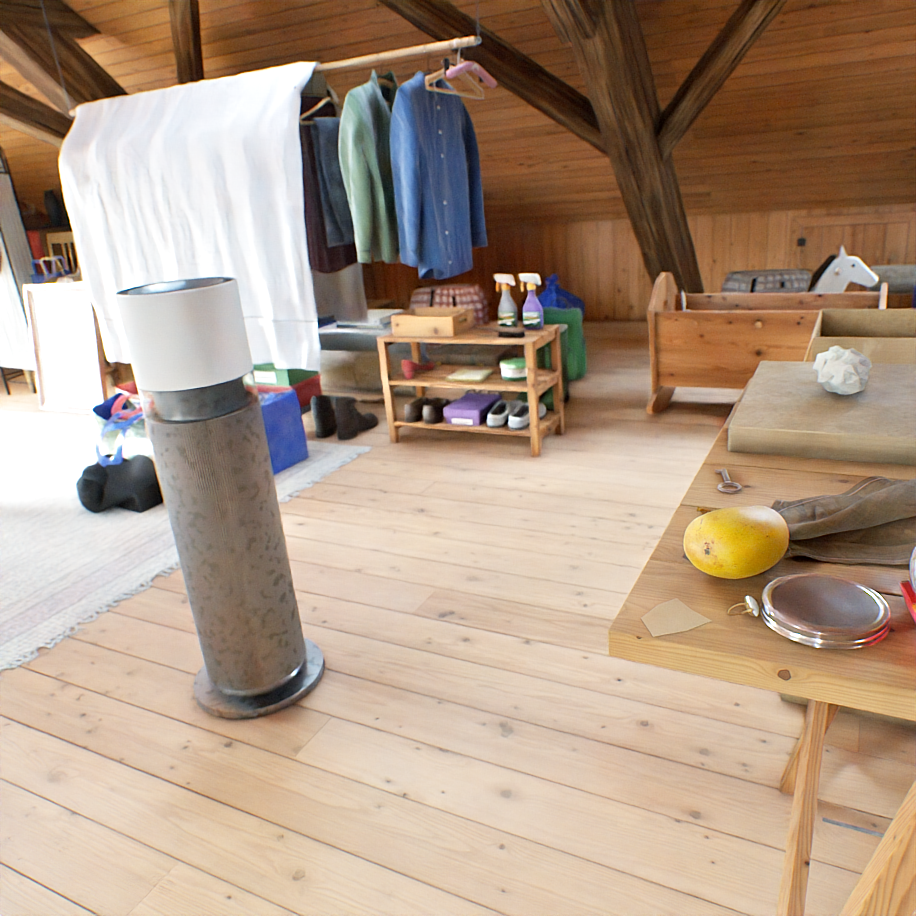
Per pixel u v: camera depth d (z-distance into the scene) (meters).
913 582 0.649
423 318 3.244
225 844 1.441
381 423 3.781
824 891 1.241
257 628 1.748
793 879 0.965
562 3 2.671
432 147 2.979
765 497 0.867
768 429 0.972
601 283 5.496
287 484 3.115
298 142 3.133
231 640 1.744
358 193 2.939
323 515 2.810
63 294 4.361
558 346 3.253
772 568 0.723
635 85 3.173
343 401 3.527
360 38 3.879
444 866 1.351
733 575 0.690
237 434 1.617
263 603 1.741
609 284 5.472
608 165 4.639
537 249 5.627
